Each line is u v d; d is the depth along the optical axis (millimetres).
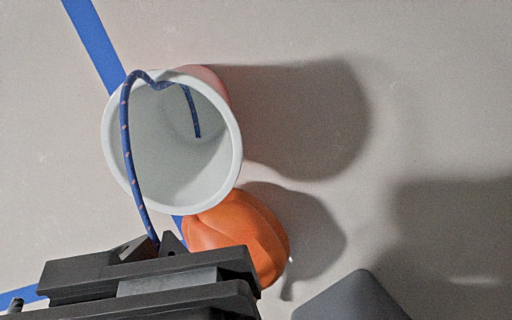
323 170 364
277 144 354
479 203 375
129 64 327
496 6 300
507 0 298
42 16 314
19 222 406
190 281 174
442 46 312
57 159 370
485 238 394
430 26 306
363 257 410
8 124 356
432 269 414
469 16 302
